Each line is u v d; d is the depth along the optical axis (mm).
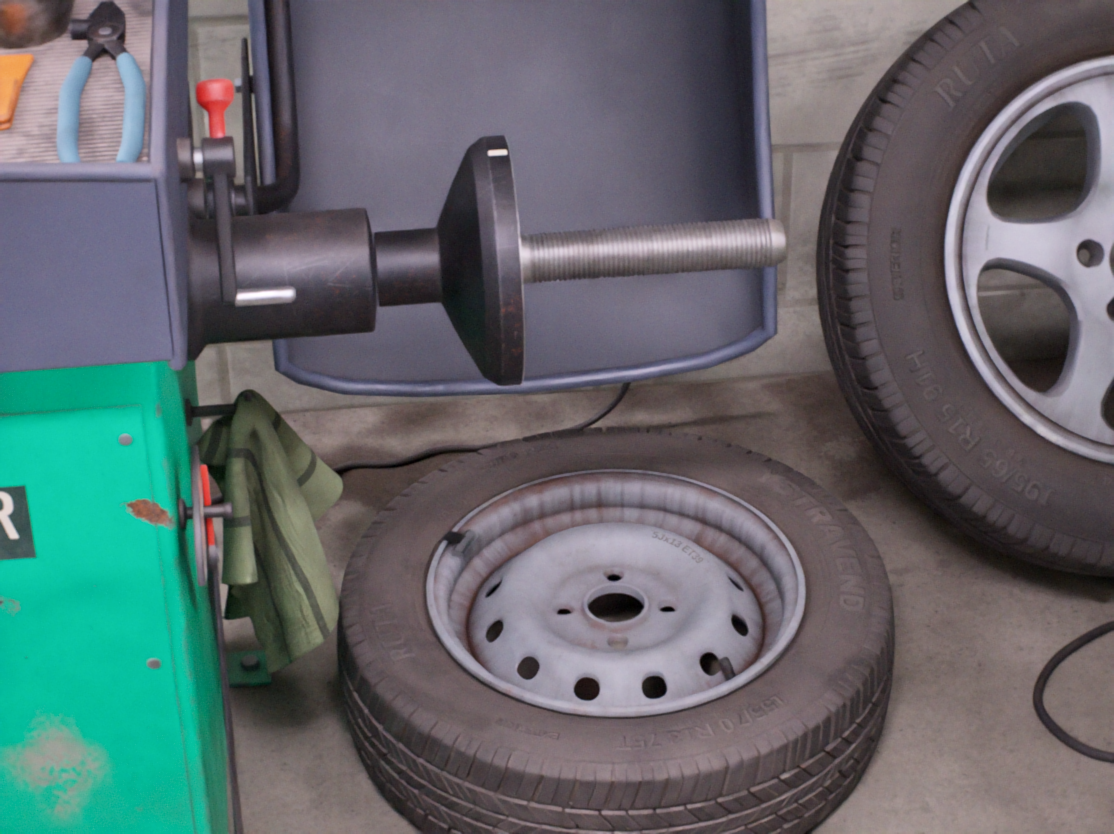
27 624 2179
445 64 2779
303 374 2646
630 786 2475
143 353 1978
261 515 2472
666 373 2700
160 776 2287
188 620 2216
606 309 2741
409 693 2561
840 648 2596
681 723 2516
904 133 2753
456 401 3183
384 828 2632
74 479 2102
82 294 1944
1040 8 2767
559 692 2608
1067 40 2768
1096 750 2687
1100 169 2782
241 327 2210
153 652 2209
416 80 2776
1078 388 2767
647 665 2602
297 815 2647
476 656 2672
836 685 2563
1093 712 2745
